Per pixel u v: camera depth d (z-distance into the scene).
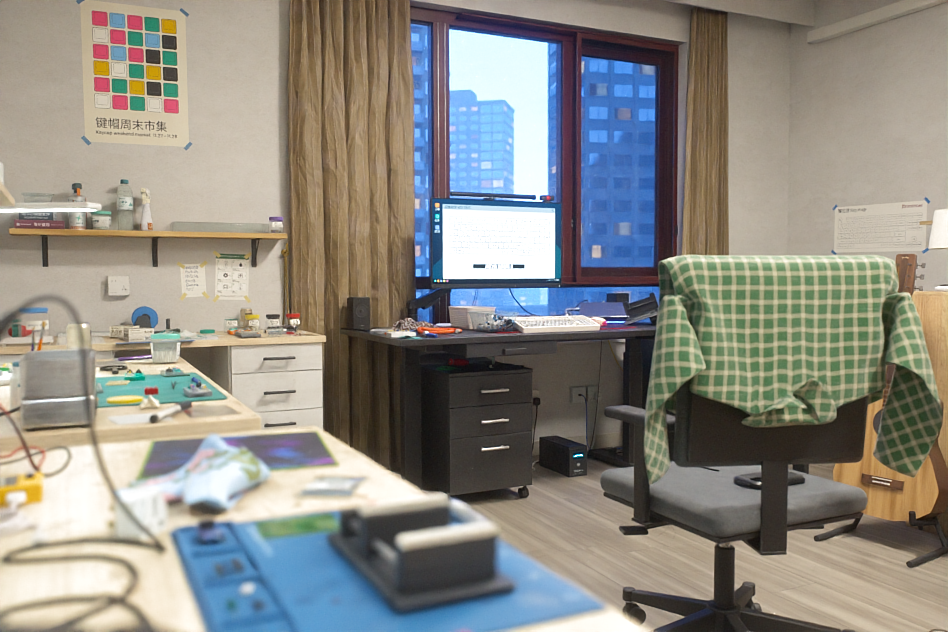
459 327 3.753
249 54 3.778
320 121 3.846
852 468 3.079
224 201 3.757
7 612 0.554
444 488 3.499
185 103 3.666
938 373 3.097
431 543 0.563
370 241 4.000
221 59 3.726
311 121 3.836
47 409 1.323
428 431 3.644
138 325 3.494
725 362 1.709
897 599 2.503
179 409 1.470
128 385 1.851
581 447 4.046
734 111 5.050
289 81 3.796
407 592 0.556
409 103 4.037
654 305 4.057
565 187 4.639
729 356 1.716
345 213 3.893
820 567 2.778
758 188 5.161
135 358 2.442
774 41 5.169
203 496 0.772
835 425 1.817
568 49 4.610
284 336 3.384
